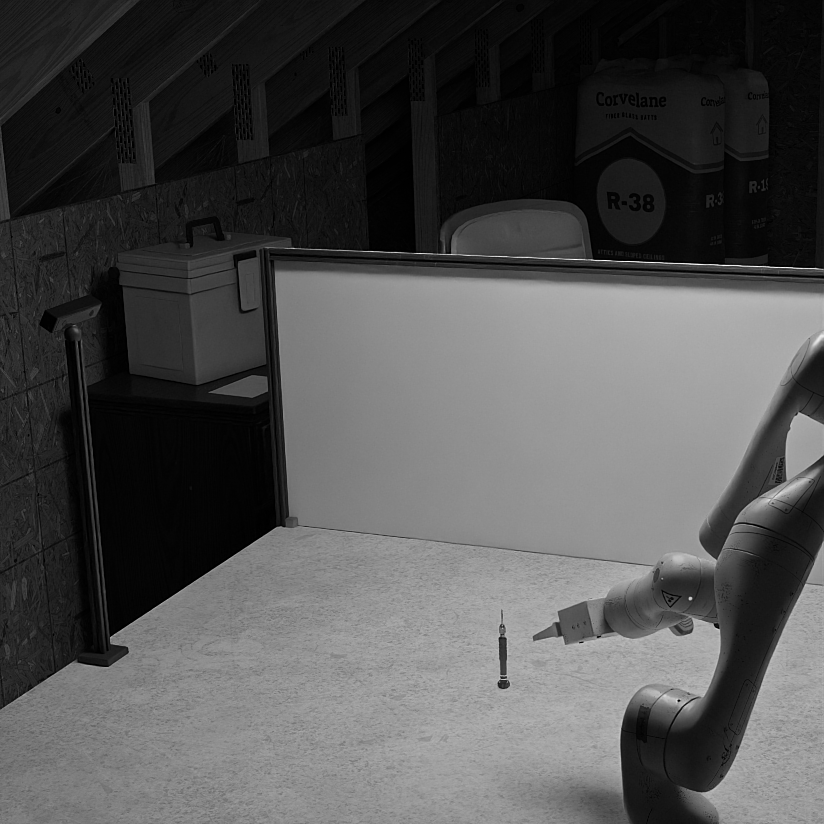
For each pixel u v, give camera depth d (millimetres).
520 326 2990
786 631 2697
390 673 2598
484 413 3065
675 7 7646
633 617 2054
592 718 2419
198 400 3810
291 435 3248
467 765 2293
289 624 2805
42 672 4126
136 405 3886
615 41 7856
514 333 2999
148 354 4023
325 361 3174
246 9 4134
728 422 2878
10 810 2219
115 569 4062
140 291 3990
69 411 4141
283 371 3218
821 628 2704
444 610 2839
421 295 3055
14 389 3939
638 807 1702
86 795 2251
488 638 2716
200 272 3890
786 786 2202
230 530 3885
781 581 1699
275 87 5532
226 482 3855
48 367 4051
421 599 2892
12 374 3928
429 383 3095
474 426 3080
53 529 4121
